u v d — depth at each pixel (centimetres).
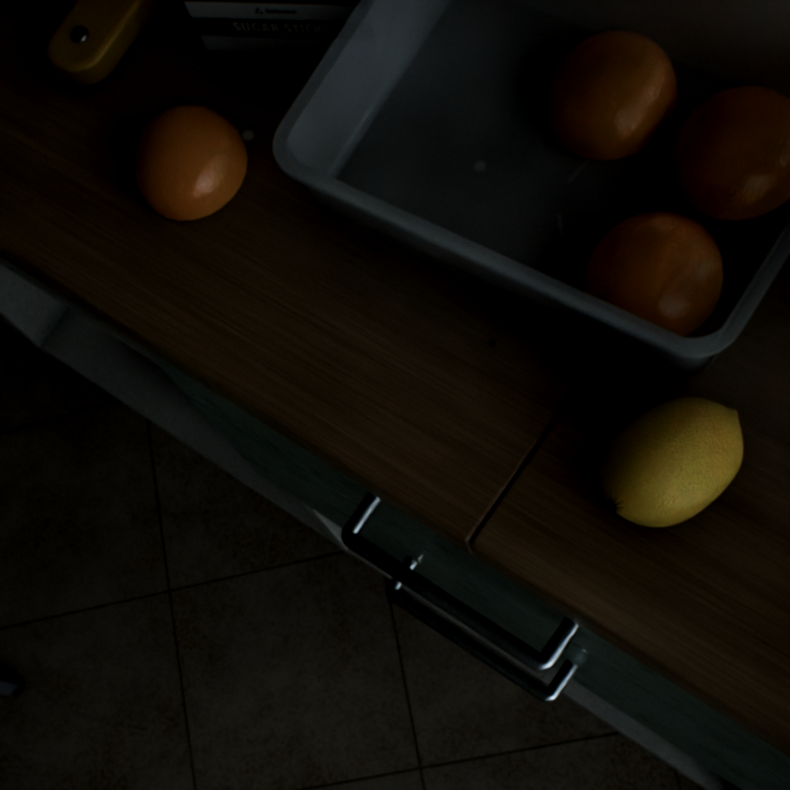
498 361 60.3
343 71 66.8
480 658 87.0
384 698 148.9
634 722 129.9
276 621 155.2
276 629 154.9
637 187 60.5
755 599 54.2
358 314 63.0
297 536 157.2
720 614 54.5
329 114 66.4
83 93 71.4
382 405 61.4
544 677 133.6
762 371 56.6
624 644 56.2
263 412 63.3
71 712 160.0
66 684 161.1
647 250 55.3
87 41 69.4
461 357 60.8
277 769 150.5
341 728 149.5
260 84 68.1
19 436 172.5
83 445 169.3
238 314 64.9
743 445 56.0
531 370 59.7
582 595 56.3
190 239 66.9
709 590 54.8
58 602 164.4
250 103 68.0
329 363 62.8
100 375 158.7
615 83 58.0
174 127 64.6
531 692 85.5
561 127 60.5
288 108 67.2
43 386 173.4
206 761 153.2
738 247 58.3
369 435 61.2
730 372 57.0
